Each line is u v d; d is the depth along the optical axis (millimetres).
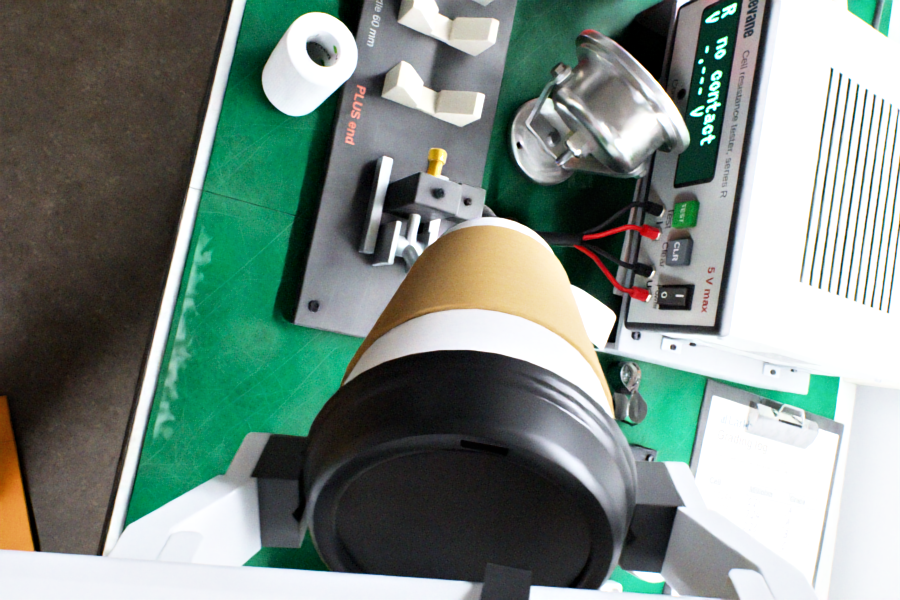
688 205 491
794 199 489
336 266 476
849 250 521
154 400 433
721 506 673
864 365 531
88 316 1114
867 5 785
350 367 147
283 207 470
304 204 477
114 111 1130
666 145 494
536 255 176
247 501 131
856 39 522
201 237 445
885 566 740
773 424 692
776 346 484
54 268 1091
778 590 113
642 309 520
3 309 1059
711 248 472
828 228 527
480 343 123
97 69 1117
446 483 117
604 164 524
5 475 1052
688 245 486
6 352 1062
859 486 782
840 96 514
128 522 426
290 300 473
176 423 439
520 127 550
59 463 1097
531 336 131
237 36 457
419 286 155
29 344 1076
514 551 125
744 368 612
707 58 516
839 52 513
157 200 1162
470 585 100
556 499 116
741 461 686
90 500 1118
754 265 470
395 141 496
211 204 448
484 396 112
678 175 516
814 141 500
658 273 513
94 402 1119
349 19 491
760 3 481
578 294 473
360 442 112
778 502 713
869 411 790
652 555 138
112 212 1130
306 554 480
